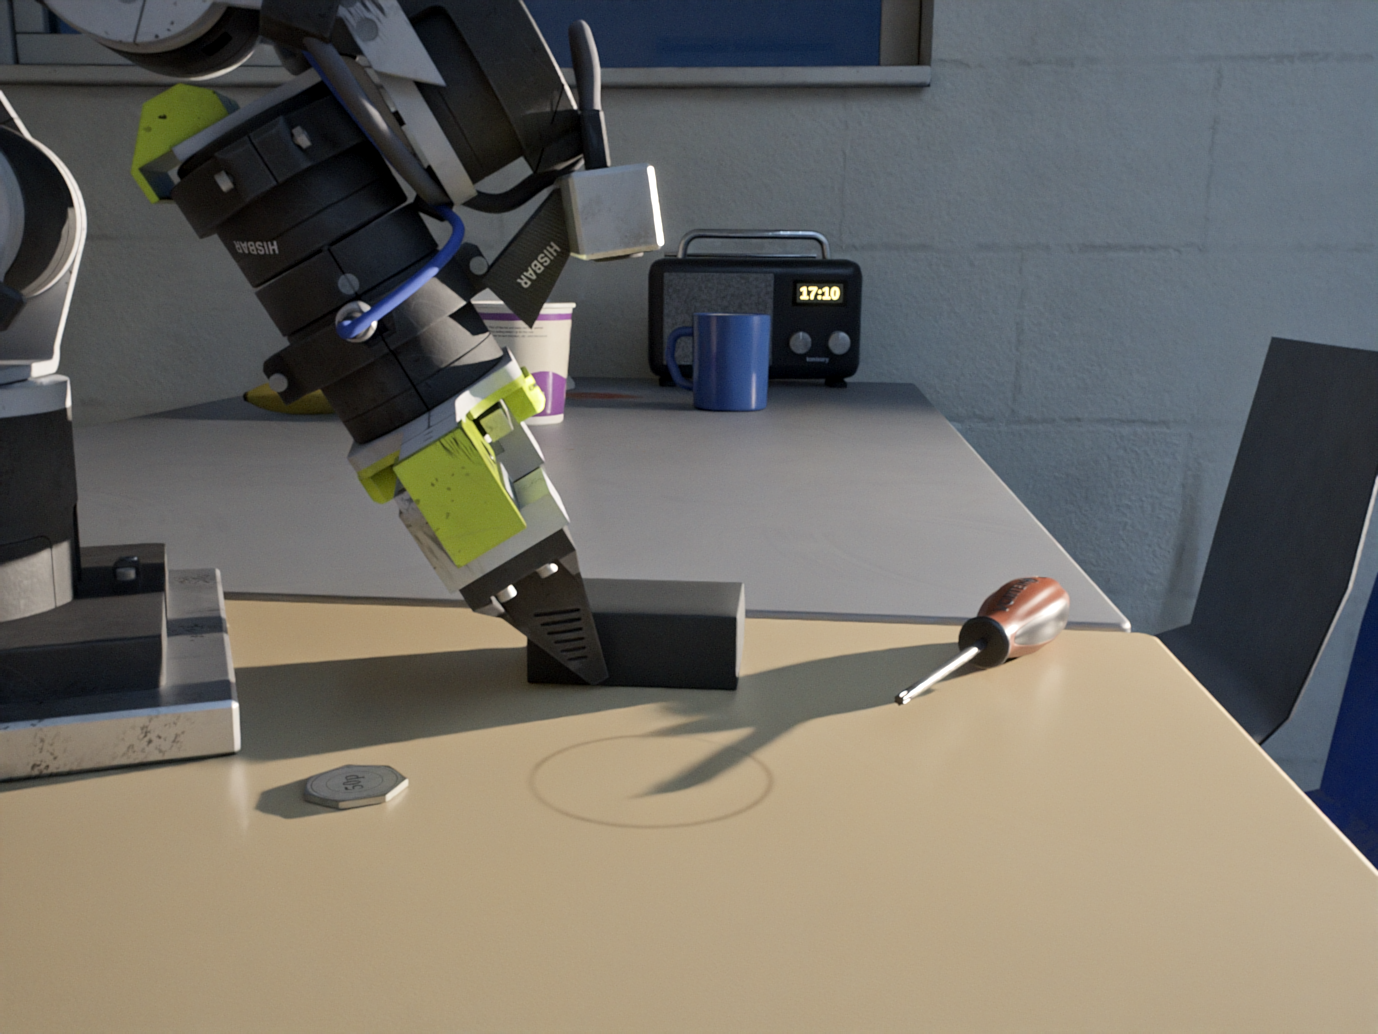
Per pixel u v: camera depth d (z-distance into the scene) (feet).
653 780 1.162
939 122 5.473
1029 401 5.640
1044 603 1.527
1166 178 5.425
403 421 1.323
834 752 1.235
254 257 1.286
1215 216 5.433
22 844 1.027
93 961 0.856
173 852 1.013
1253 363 5.522
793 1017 0.796
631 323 5.749
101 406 6.060
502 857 1.007
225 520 2.346
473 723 1.304
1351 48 5.273
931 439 3.624
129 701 1.198
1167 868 1.004
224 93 5.747
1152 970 0.857
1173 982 0.843
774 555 2.100
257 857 1.005
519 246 1.351
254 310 5.907
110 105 5.806
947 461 3.194
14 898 0.941
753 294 5.130
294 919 0.910
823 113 5.512
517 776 1.168
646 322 5.742
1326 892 0.970
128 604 1.347
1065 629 1.717
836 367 5.205
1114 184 5.449
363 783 1.132
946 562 2.063
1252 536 4.675
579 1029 0.781
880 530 2.317
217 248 5.873
